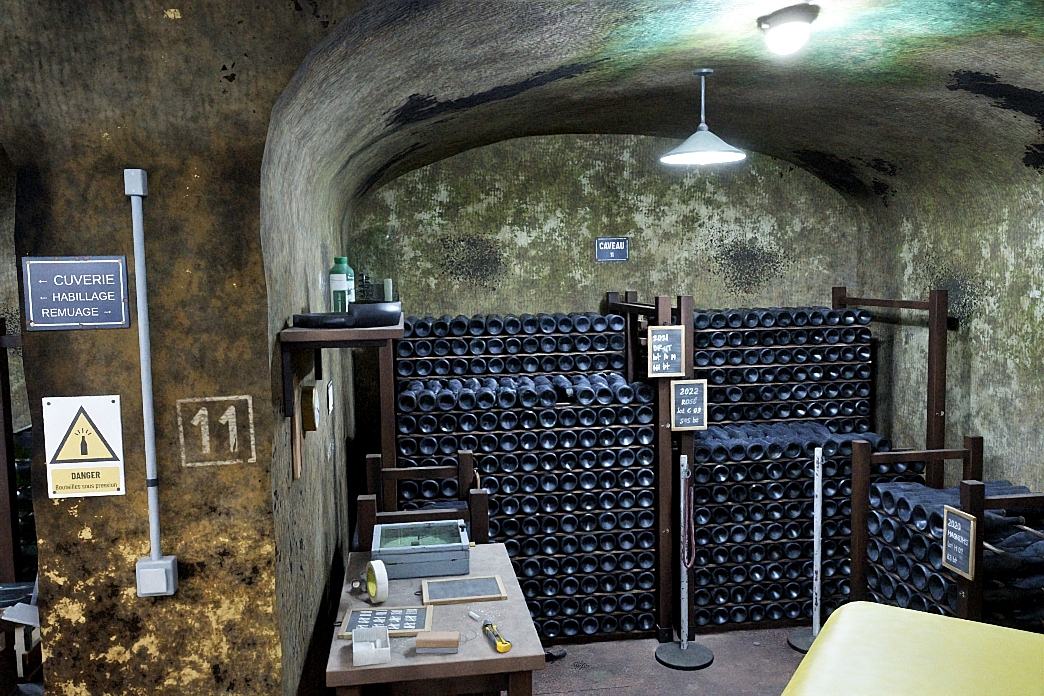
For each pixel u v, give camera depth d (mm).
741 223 5121
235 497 1862
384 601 2398
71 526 1818
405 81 2507
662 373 3920
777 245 5163
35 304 1770
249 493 1870
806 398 4753
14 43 1619
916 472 4208
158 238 1797
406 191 4848
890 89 3431
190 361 1828
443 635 2080
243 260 1834
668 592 4035
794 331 4610
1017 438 3909
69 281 1775
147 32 1642
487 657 2038
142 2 1610
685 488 3789
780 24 2657
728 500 4188
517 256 4951
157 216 1793
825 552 4181
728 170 5074
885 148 4243
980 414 4156
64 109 1700
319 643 2563
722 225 5109
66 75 1664
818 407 4667
